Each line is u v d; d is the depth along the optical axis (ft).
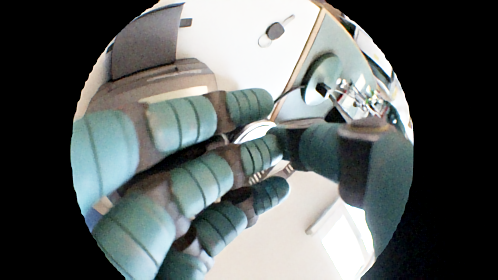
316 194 2.369
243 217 0.309
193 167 0.245
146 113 0.172
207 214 0.293
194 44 0.407
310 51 0.671
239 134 0.586
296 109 1.148
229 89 0.674
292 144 0.319
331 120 1.526
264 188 0.366
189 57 0.443
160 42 0.281
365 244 2.105
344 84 1.113
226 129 0.283
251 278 1.298
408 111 1.788
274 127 0.403
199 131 0.240
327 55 0.713
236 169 0.303
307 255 1.613
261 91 0.311
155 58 0.316
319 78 0.830
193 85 0.332
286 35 0.526
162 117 0.184
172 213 0.190
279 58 0.642
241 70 0.613
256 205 0.340
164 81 0.295
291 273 1.401
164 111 0.189
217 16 0.342
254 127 0.601
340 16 1.988
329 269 1.443
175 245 0.206
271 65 0.662
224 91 0.280
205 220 0.276
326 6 1.679
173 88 0.308
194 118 0.223
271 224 1.849
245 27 0.428
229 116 0.289
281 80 0.789
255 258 1.495
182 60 0.401
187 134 0.221
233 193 0.362
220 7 0.307
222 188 0.267
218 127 0.276
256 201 0.343
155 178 0.209
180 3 0.179
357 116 2.613
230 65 0.563
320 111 1.442
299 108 1.160
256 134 0.641
